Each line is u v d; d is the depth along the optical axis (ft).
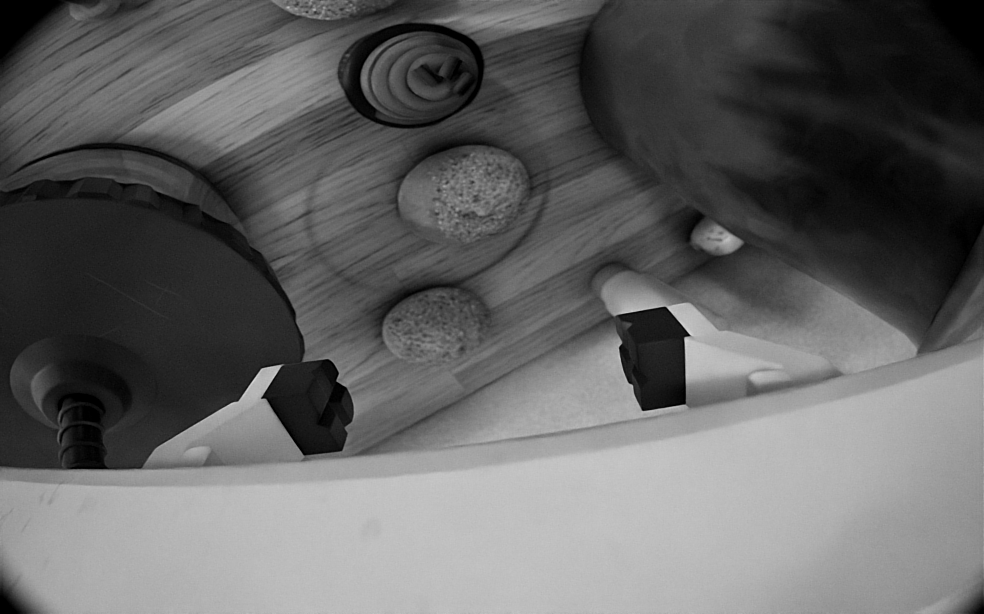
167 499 0.171
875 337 1.294
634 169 1.194
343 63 0.677
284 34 0.623
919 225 0.459
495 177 0.901
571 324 1.518
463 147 0.900
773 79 0.531
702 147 0.700
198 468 0.195
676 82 0.670
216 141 0.705
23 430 0.471
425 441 1.480
